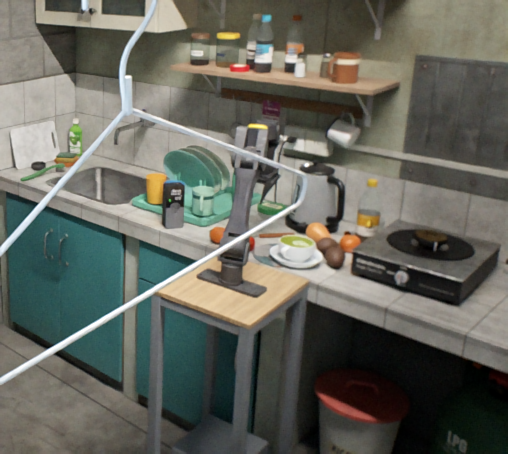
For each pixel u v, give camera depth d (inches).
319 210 96.80
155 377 84.81
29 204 123.49
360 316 80.05
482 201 87.52
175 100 120.63
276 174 94.36
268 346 92.01
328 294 82.53
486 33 83.75
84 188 129.39
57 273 121.57
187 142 120.57
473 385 84.28
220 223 102.45
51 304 124.75
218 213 105.43
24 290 130.15
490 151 85.85
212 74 104.56
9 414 112.06
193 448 88.61
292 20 98.39
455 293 76.52
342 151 100.37
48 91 134.30
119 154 133.46
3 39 125.31
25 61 129.58
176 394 105.75
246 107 110.30
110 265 110.86
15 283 131.90
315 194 96.53
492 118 84.94
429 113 90.24
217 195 112.77
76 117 140.36
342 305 81.46
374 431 87.70
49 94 134.63
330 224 97.54
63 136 139.43
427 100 90.09
